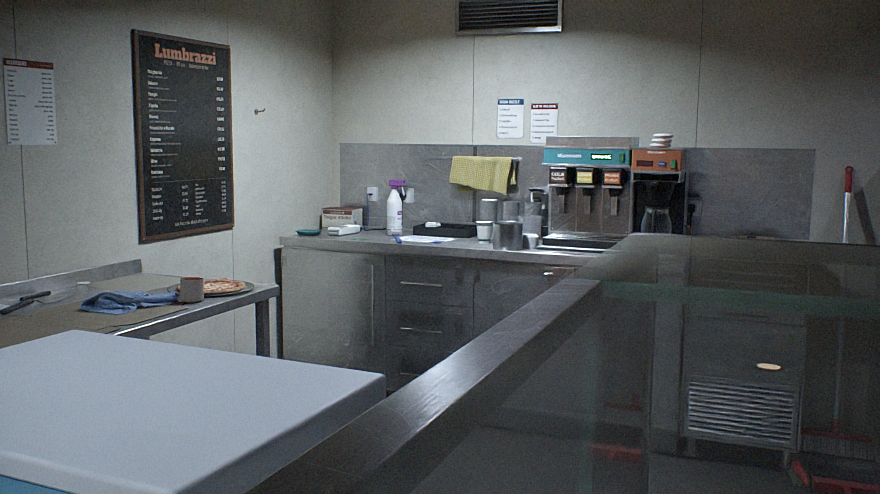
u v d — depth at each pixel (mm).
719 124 4024
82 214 3128
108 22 3195
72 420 986
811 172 3889
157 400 1063
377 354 4181
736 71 3967
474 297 3937
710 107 4031
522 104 4394
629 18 4131
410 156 4685
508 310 3877
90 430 954
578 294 536
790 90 3885
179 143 3593
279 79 4316
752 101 3954
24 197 2881
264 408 1036
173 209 3581
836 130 3829
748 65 3943
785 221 3958
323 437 1039
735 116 3992
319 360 4321
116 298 2686
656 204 3896
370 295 4157
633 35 4133
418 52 4594
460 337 3990
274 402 1059
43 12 2910
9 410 1020
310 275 4281
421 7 4556
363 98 4760
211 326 3901
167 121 3514
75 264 3110
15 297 2849
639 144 4184
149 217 3445
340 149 4856
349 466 254
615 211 3907
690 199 4068
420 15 4564
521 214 4469
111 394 1086
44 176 2954
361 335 4204
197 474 833
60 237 3037
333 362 4288
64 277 3044
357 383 1144
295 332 4359
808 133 3876
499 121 4454
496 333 428
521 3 4316
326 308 4267
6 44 2778
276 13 4256
